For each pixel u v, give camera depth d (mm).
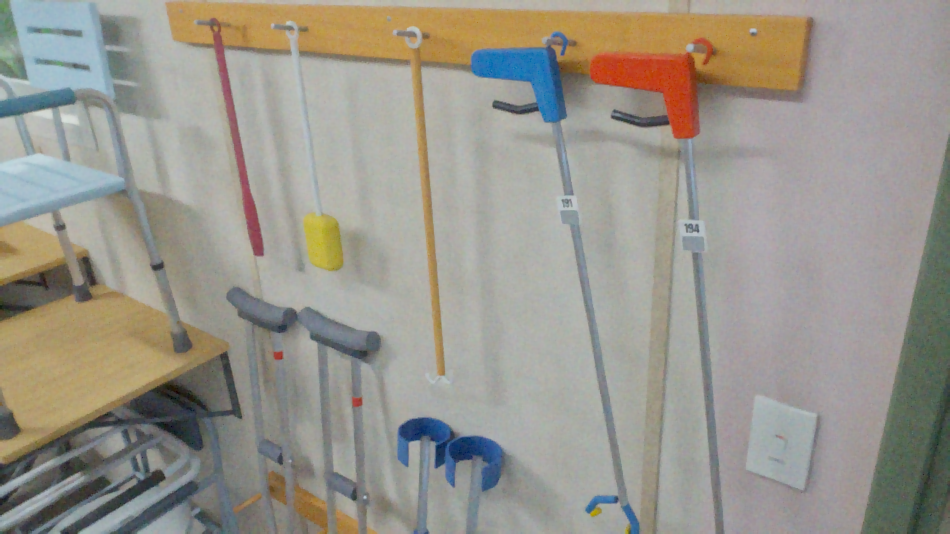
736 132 816
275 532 1750
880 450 833
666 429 1027
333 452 1616
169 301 1642
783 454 917
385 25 1046
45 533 2378
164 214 1694
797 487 921
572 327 1064
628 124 893
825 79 741
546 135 971
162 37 1438
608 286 999
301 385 1595
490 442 1266
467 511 1298
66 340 1771
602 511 1164
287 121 1294
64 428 1456
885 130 725
